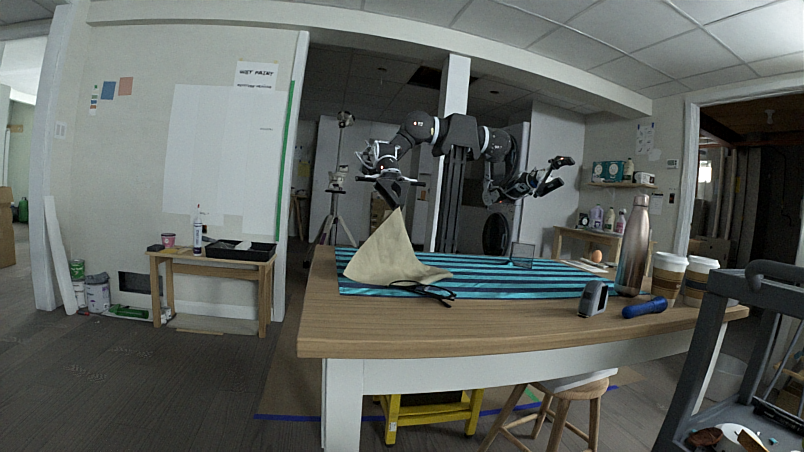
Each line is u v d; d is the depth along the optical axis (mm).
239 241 2016
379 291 622
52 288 1526
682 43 1560
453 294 589
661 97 2463
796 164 2687
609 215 2997
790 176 2778
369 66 2960
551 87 2488
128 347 1410
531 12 1705
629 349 594
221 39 1830
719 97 1899
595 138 3358
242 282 2069
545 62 2276
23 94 3264
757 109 2367
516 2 1631
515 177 1097
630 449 1073
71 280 1621
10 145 3603
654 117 2568
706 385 707
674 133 2362
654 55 1817
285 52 1944
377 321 474
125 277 1933
